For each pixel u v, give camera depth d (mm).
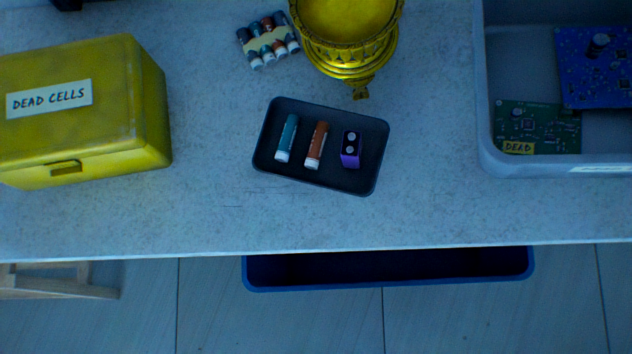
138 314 1336
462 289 1277
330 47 519
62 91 569
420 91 633
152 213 631
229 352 1295
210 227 621
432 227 597
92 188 645
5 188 656
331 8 554
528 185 597
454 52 639
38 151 557
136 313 1337
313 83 648
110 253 625
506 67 626
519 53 628
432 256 1295
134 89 564
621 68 604
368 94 627
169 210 630
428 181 609
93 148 554
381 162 603
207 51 670
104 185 644
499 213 594
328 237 606
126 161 599
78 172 578
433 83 633
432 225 598
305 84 648
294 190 621
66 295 1240
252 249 611
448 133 619
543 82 618
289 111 640
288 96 647
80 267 1250
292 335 1290
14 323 1361
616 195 586
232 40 670
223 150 640
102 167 607
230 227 619
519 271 985
